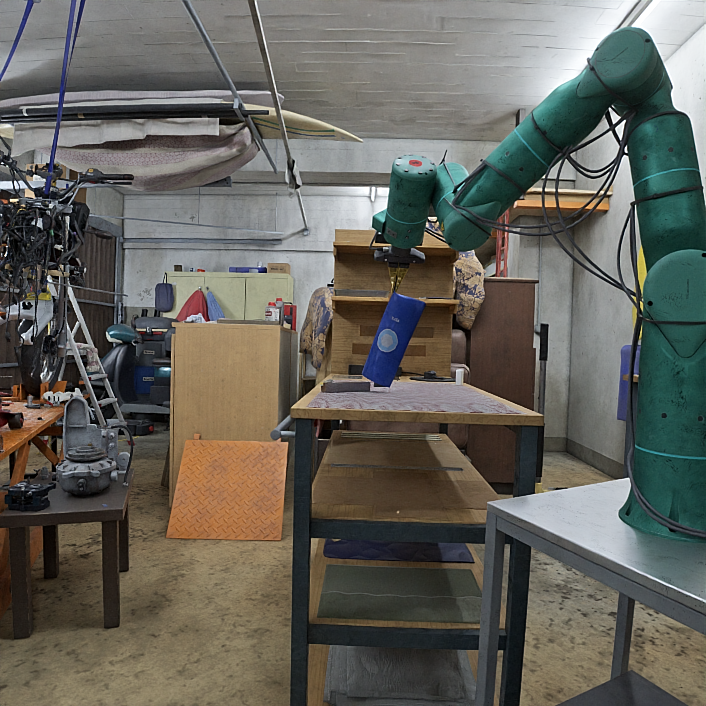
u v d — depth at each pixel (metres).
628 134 0.784
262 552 2.128
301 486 0.969
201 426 2.593
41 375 3.136
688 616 0.500
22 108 3.283
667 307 0.663
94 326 5.667
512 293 3.019
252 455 2.518
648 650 1.439
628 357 3.133
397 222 1.061
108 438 1.820
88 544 2.111
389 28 2.753
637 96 0.752
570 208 3.696
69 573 1.834
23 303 2.656
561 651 1.447
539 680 1.313
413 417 0.955
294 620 0.975
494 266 5.848
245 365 2.600
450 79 3.292
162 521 2.437
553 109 0.800
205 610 1.637
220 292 5.785
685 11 2.416
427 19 2.656
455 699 1.044
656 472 0.685
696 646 1.449
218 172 3.626
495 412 0.968
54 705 1.139
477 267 2.917
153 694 1.212
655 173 0.743
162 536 2.250
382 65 3.151
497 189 0.890
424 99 3.590
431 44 2.896
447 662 1.164
